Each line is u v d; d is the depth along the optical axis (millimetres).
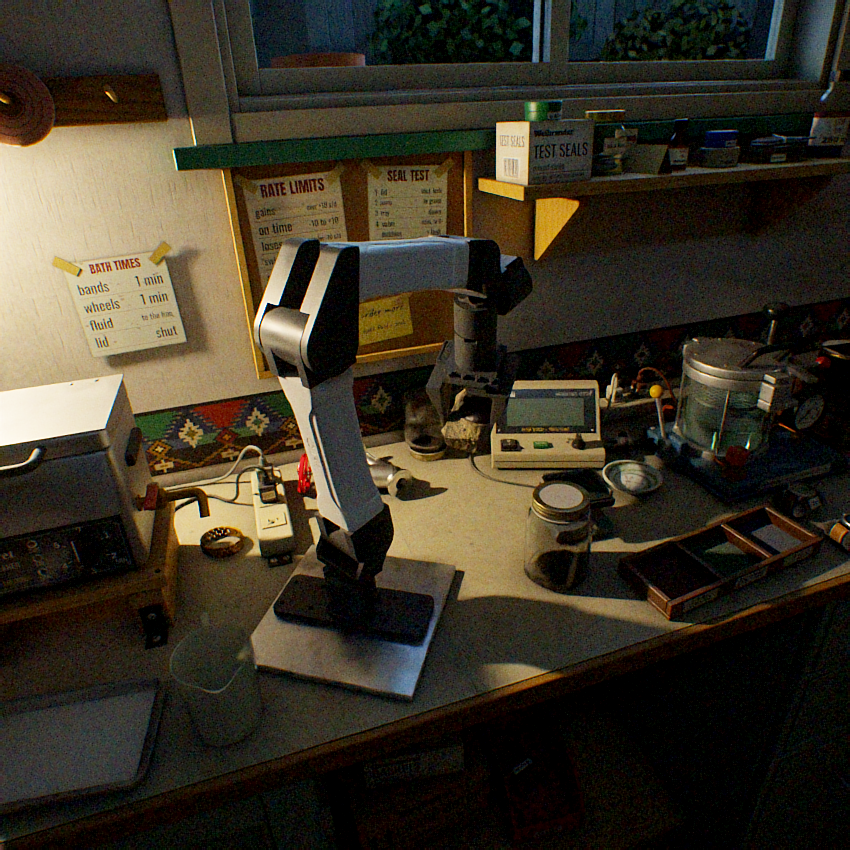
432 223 1014
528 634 733
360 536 690
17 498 643
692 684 1116
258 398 1058
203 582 840
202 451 1066
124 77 795
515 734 1380
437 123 951
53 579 692
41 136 774
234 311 984
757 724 966
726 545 852
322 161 923
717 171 954
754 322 1350
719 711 1053
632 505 961
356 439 655
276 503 949
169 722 642
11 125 759
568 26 1016
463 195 1014
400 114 928
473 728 1406
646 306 1238
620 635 725
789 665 881
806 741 958
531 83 1036
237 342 1006
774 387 920
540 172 874
